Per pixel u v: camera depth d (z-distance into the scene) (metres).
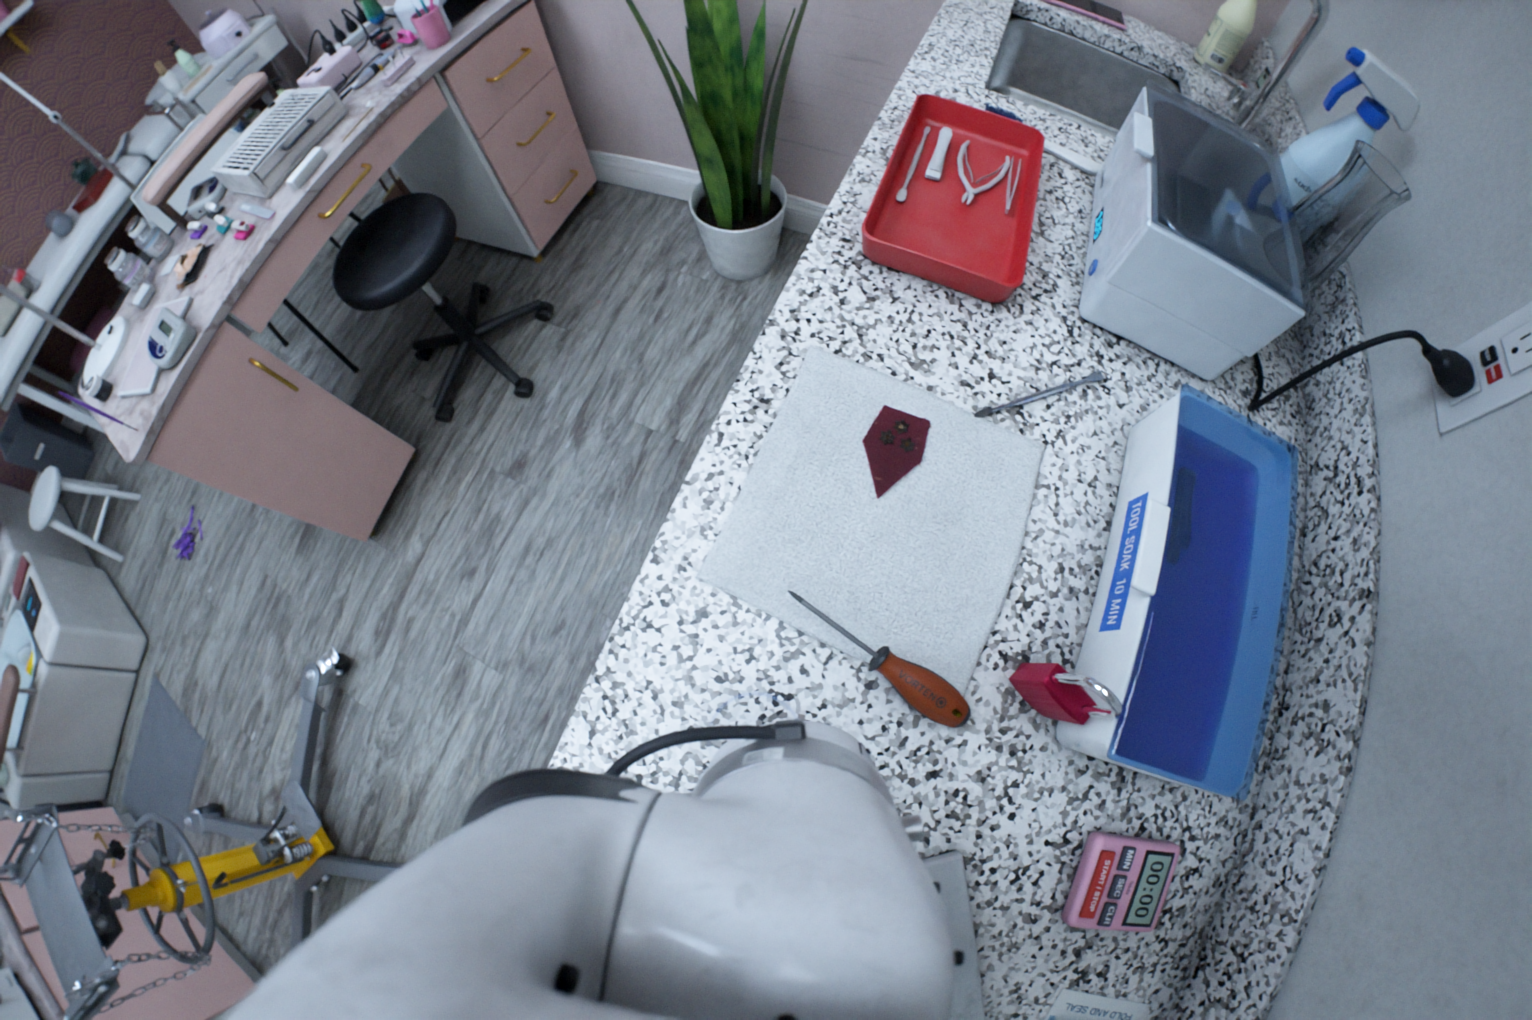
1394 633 0.228
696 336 1.466
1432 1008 0.087
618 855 0.101
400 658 1.224
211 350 0.698
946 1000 0.080
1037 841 0.297
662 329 1.479
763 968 0.080
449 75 0.914
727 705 0.338
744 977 0.079
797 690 0.340
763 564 0.364
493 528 1.323
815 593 0.357
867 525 0.369
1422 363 0.248
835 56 0.983
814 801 0.131
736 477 0.386
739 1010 0.075
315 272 1.678
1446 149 0.210
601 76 1.255
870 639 0.345
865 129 1.140
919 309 0.424
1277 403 0.386
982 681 0.334
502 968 0.051
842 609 0.352
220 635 1.251
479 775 1.131
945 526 0.365
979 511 0.367
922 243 0.442
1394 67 0.256
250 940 0.940
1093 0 0.634
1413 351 0.259
